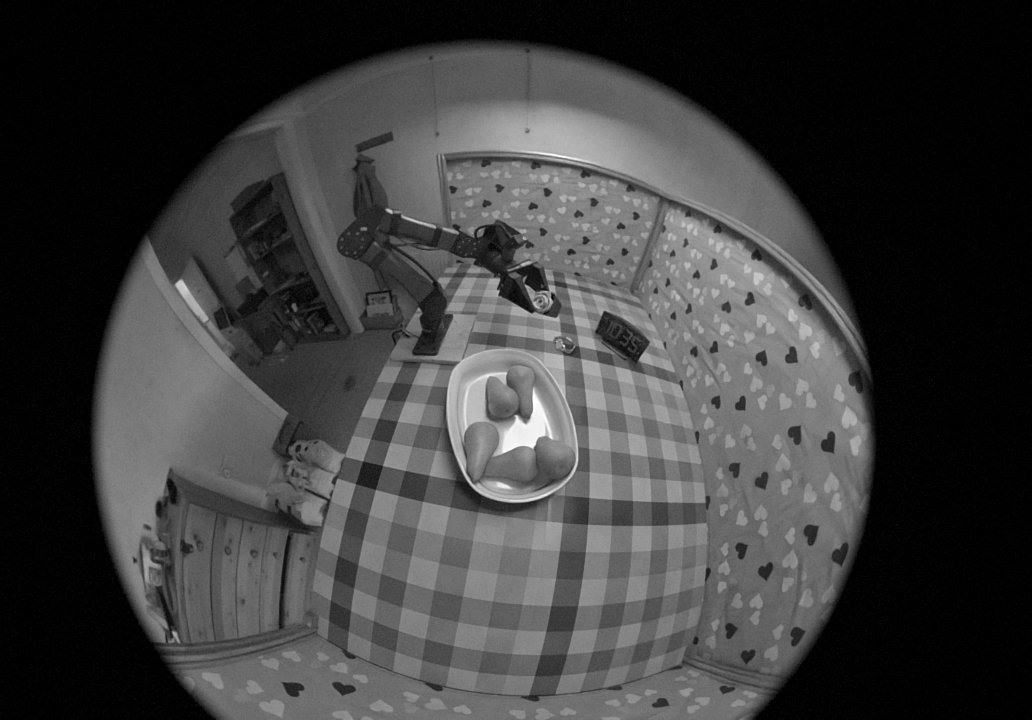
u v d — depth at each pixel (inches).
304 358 72.65
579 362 22.83
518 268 16.98
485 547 15.13
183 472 15.97
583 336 24.89
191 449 18.51
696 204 8.29
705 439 16.65
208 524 14.62
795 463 4.76
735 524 10.25
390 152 21.82
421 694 8.17
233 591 15.52
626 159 16.26
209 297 43.60
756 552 6.74
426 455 18.43
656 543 14.17
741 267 7.35
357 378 64.93
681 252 16.11
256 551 24.20
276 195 17.46
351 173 25.18
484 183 20.55
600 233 24.49
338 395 62.24
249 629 14.94
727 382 13.30
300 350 75.68
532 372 18.72
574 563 14.25
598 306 28.46
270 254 41.39
